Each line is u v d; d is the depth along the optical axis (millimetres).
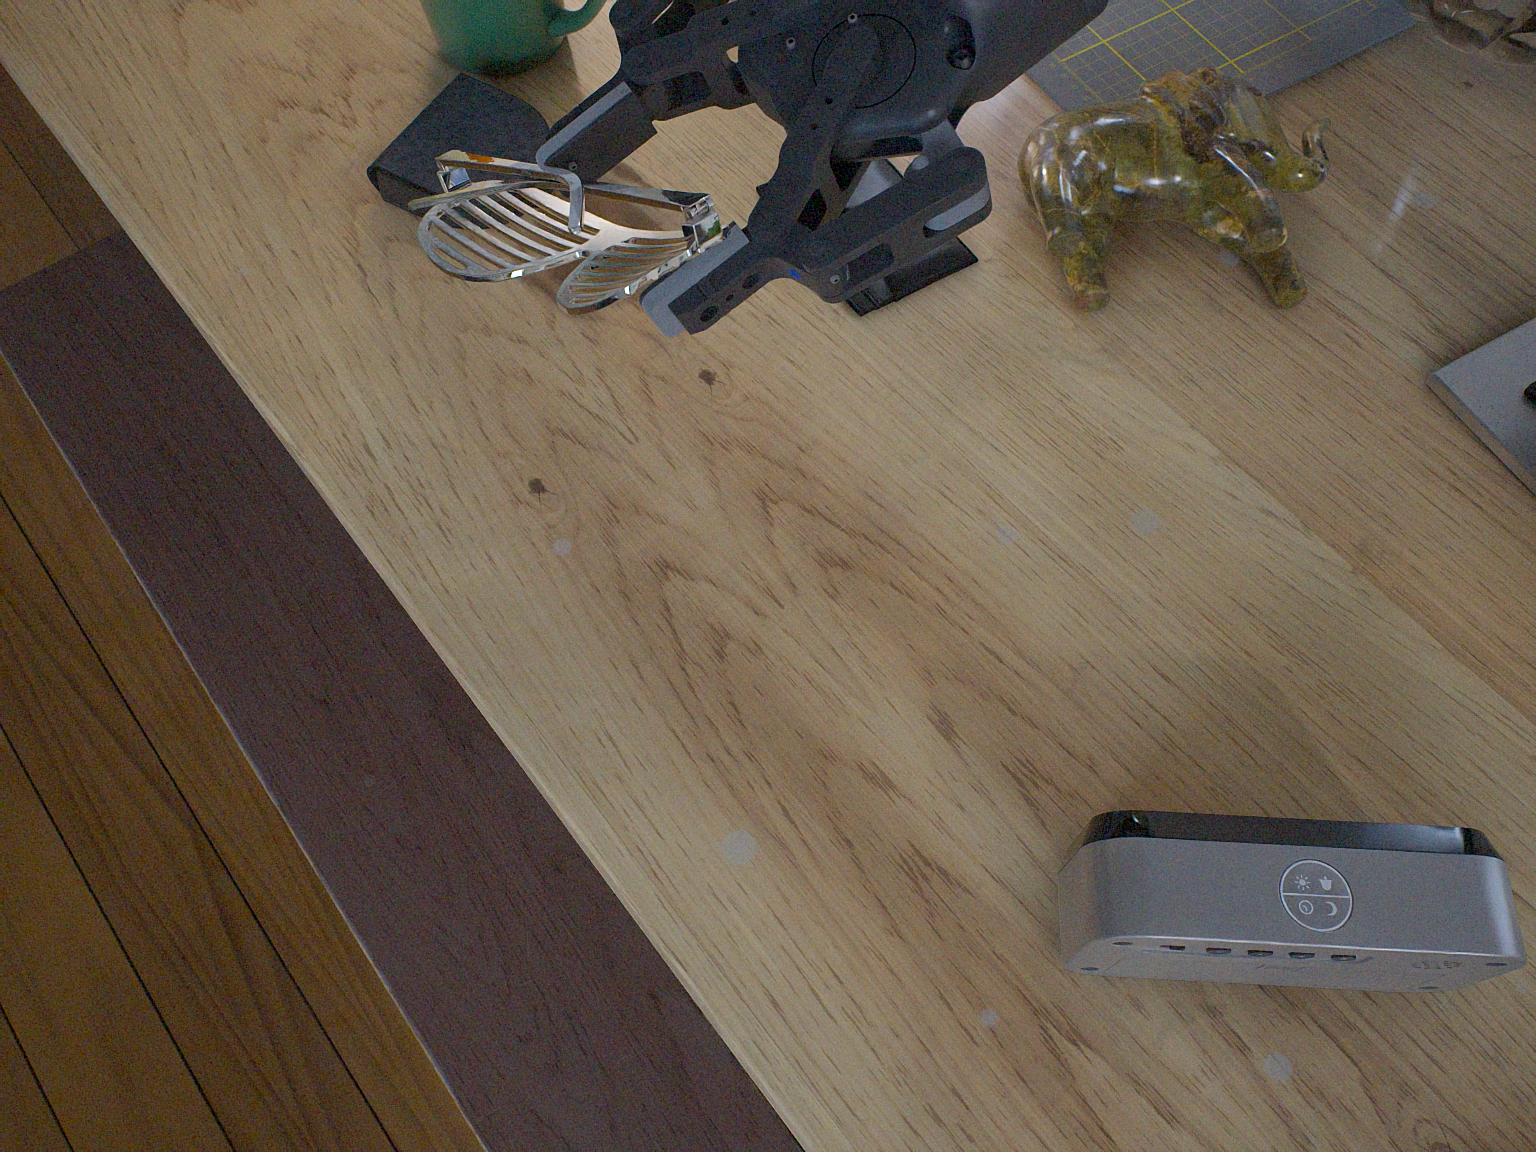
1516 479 576
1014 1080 458
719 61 391
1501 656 535
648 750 516
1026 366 605
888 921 484
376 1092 1159
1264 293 626
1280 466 579
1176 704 525
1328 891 416
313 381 601
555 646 537
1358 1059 461
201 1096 1158
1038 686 529
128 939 1223
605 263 391
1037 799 506
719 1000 471
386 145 672
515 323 617
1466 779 510
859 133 373
